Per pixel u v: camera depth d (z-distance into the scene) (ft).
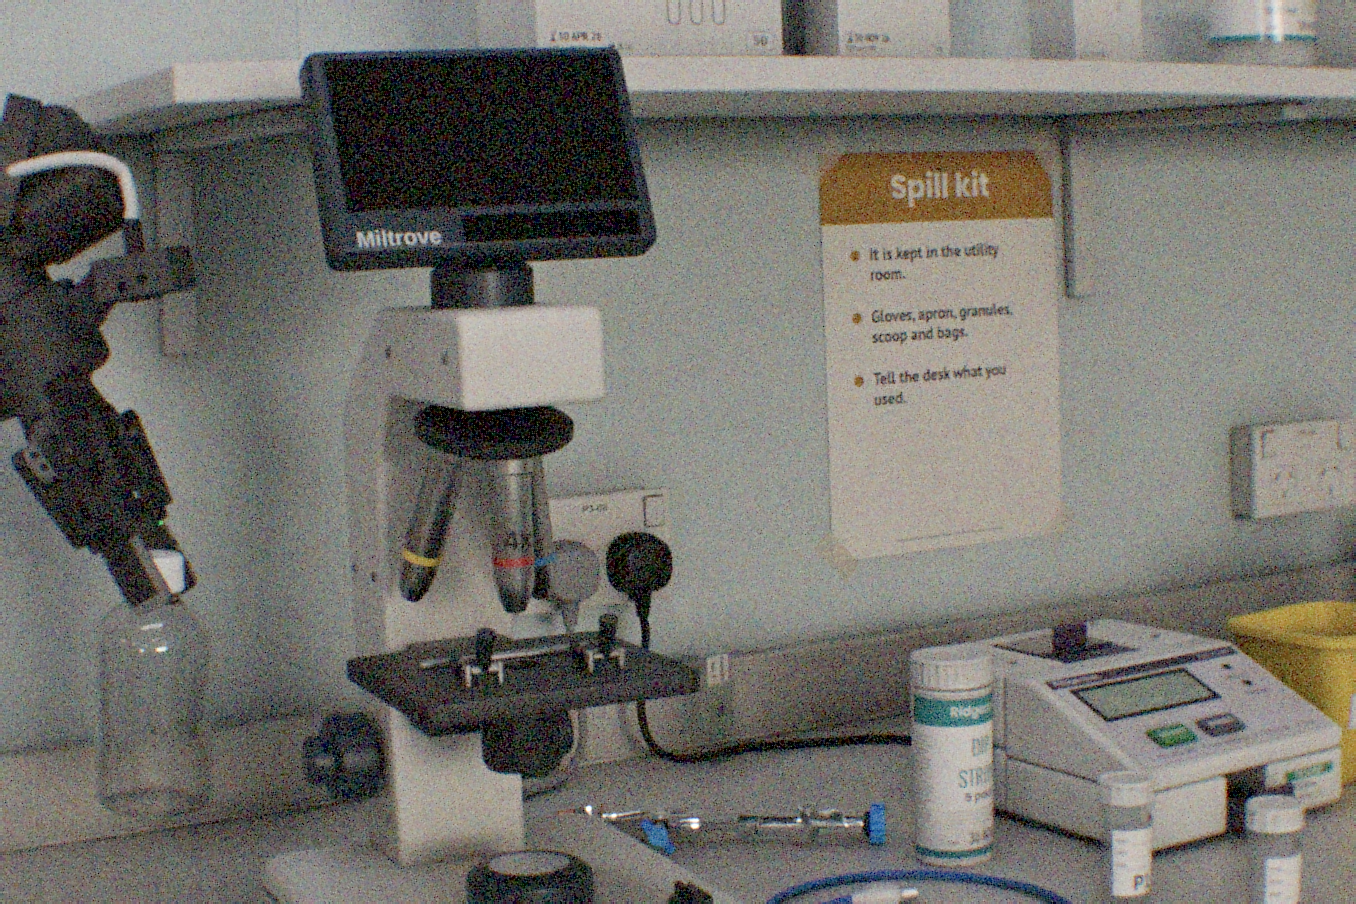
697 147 5.123
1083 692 4.333
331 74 3.290
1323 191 6.055
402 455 3.627
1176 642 4.667
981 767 4.140
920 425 5.476
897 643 5.434
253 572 4.718
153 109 3.679
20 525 4.470
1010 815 4.493
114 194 3.671
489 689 3.239
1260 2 4.722
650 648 5.183
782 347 5.276
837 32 4.220
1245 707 4.378
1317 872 3.980
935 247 5.451
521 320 3.222
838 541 5.391
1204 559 5.957
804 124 5.250
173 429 4.607
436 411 3.420
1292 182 5.996
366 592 3.733
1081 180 5.591
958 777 4.125
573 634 3.642
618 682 3.260
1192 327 5.865
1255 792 4.154
